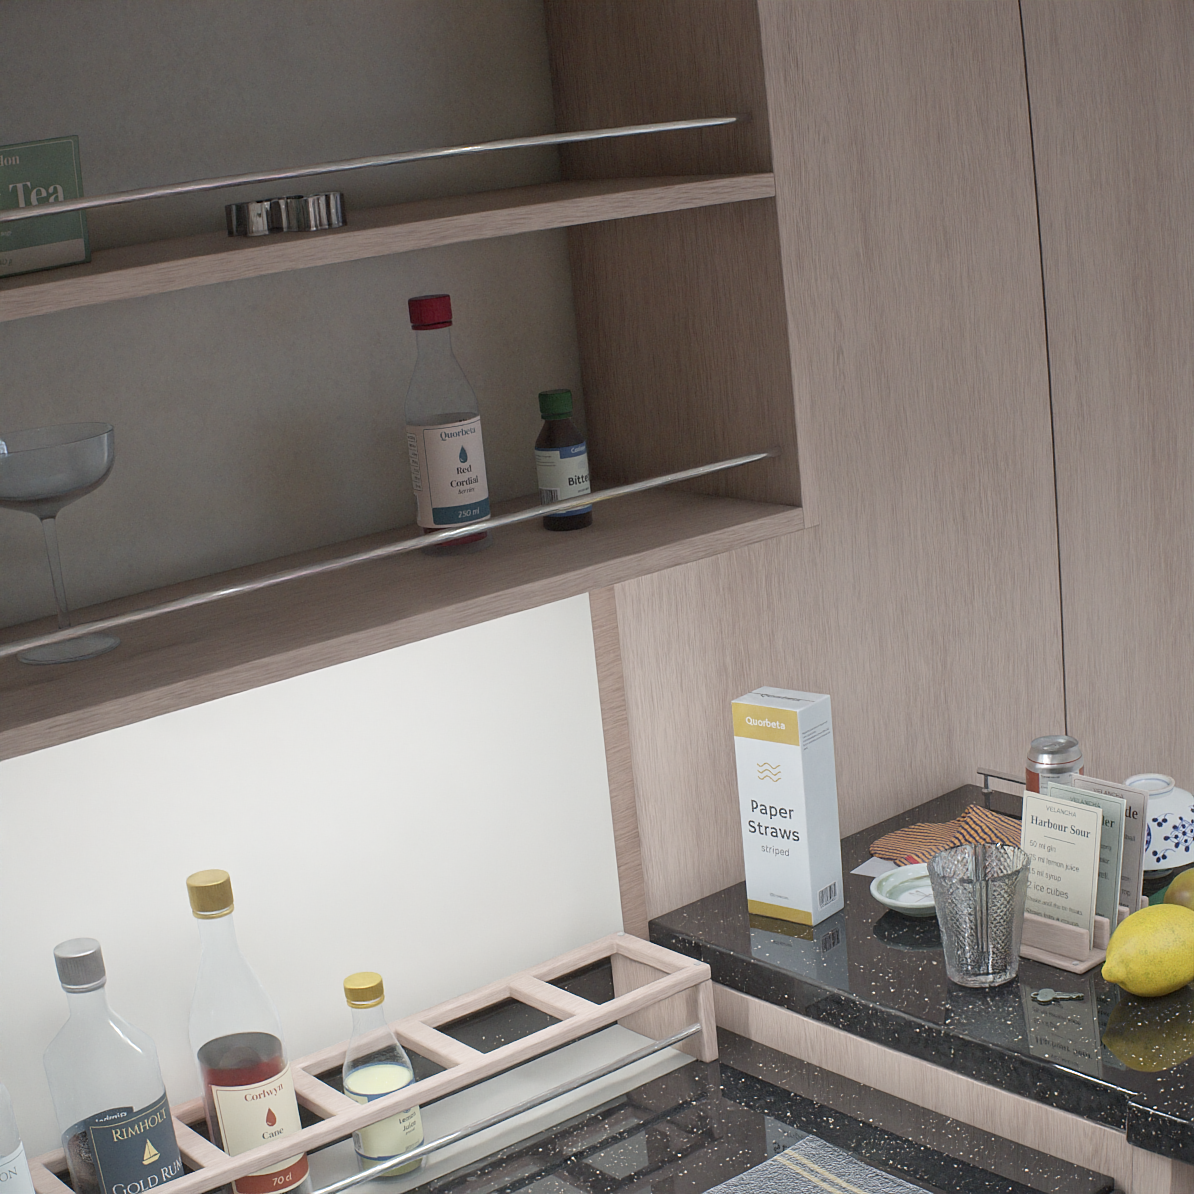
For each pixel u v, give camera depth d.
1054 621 2.217
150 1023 1.558
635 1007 1.695
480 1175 1.600
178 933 1.566
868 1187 1.489
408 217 1.380
